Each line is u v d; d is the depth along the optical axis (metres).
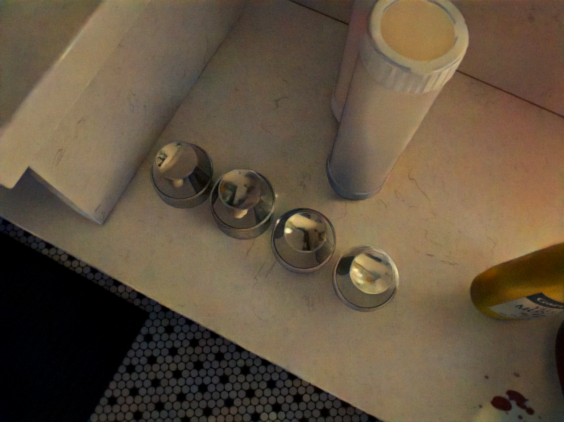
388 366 0.432
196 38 0.477
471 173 0.496
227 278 0.455
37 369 1.279
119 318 1.328
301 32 0.549
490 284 0.407
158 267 0.457
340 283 0.436
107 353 1.297
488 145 0.507
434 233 0.474
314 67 0.534
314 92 0.524
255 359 1.306
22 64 0.284
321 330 0.442
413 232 0.474
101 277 1.370
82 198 0.412
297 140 0.504
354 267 0.422
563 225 0.480
